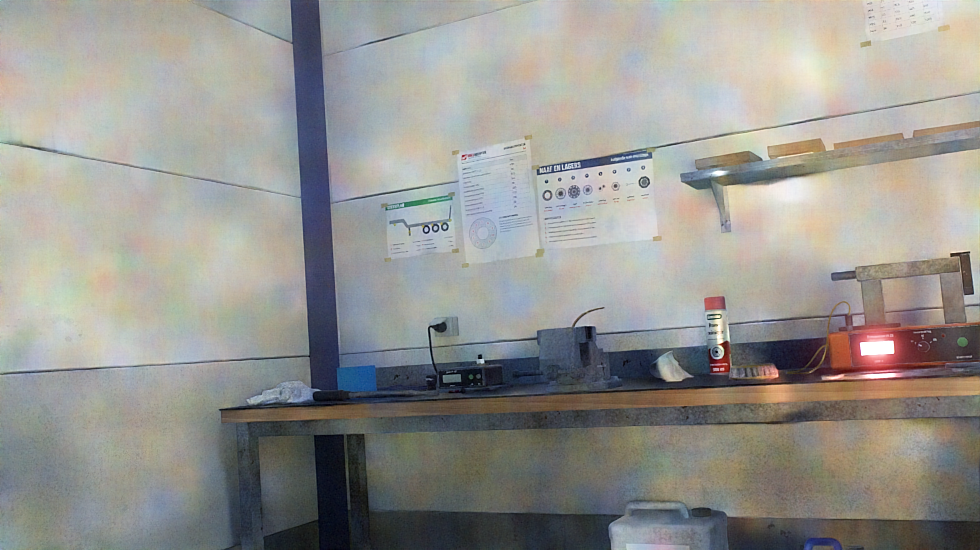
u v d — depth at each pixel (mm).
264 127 3283
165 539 2692
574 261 3110
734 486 2829
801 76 2792
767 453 2788
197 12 3040
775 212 2809
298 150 3443
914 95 2643
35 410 2361
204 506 2841
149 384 2699
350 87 3579
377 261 3483
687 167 2943
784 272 2789
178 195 2880
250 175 3190
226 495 2929
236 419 2839
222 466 2927
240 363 3049
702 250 2909
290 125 3416
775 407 2139
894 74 2671
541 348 2296
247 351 3084
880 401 2035
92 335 2540
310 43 3578
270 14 3380
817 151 2600
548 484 3117
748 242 2843
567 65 3154
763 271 2818
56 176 2490
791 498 2750
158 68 2860
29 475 2327
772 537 2778
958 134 2407
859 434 2671
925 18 2638
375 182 3504
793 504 2747
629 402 2256
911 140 2459
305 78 3526
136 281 2696
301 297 3369
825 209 2742
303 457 3285
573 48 3147
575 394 2323
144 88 2801
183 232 2882
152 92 2828
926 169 2620
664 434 2939
